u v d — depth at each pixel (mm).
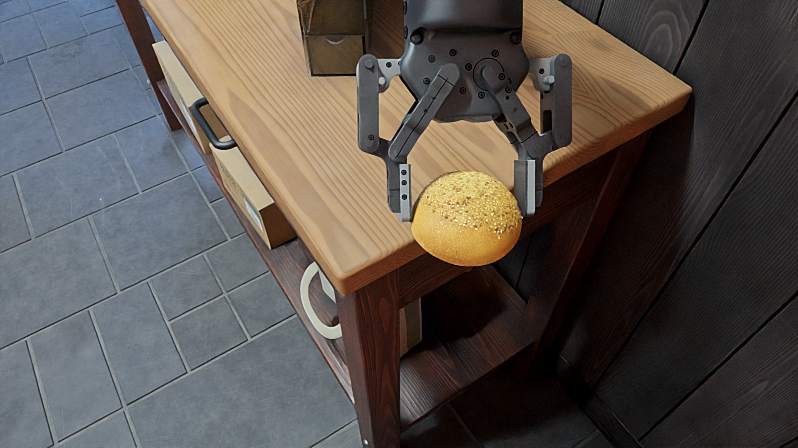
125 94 1875
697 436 903
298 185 538
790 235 608
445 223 345
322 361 1281
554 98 360
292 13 722
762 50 547
